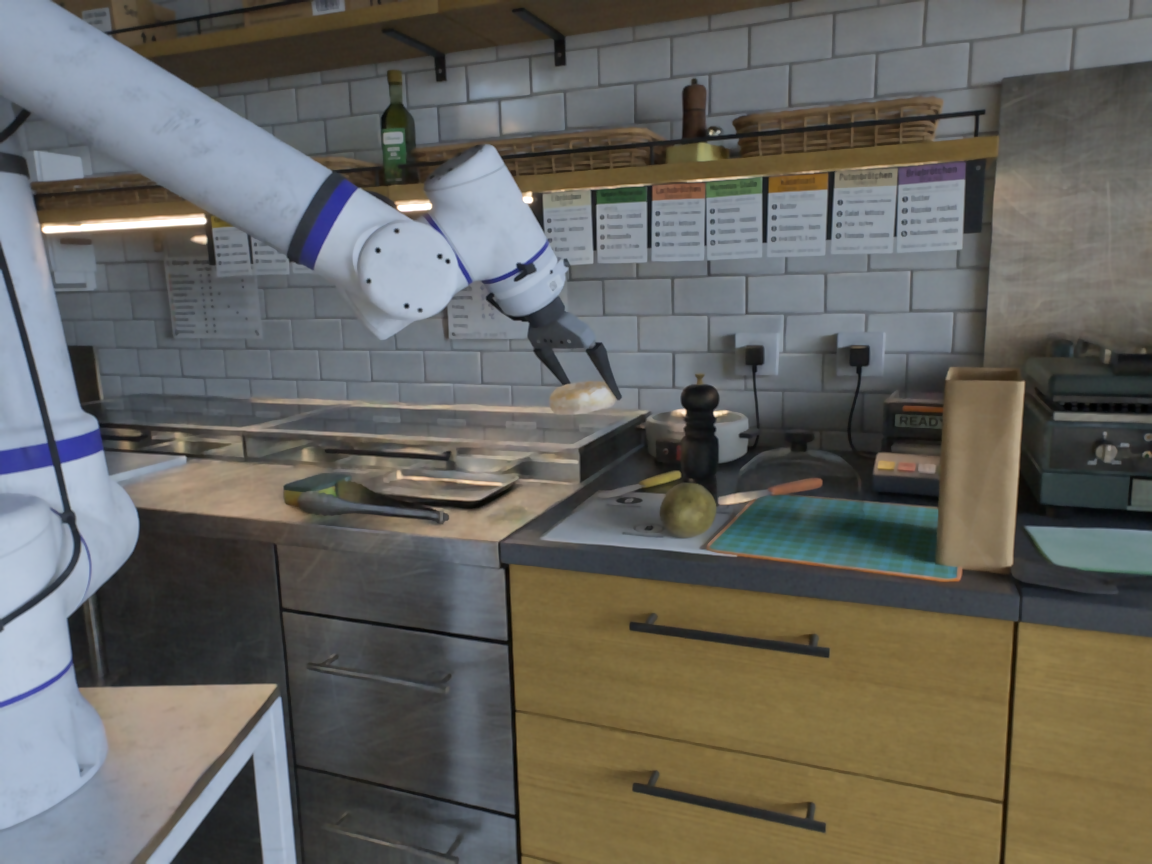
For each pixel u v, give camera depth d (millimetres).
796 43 1518
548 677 1126
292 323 2049
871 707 969
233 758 902
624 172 1380
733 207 1330
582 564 1053
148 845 738
